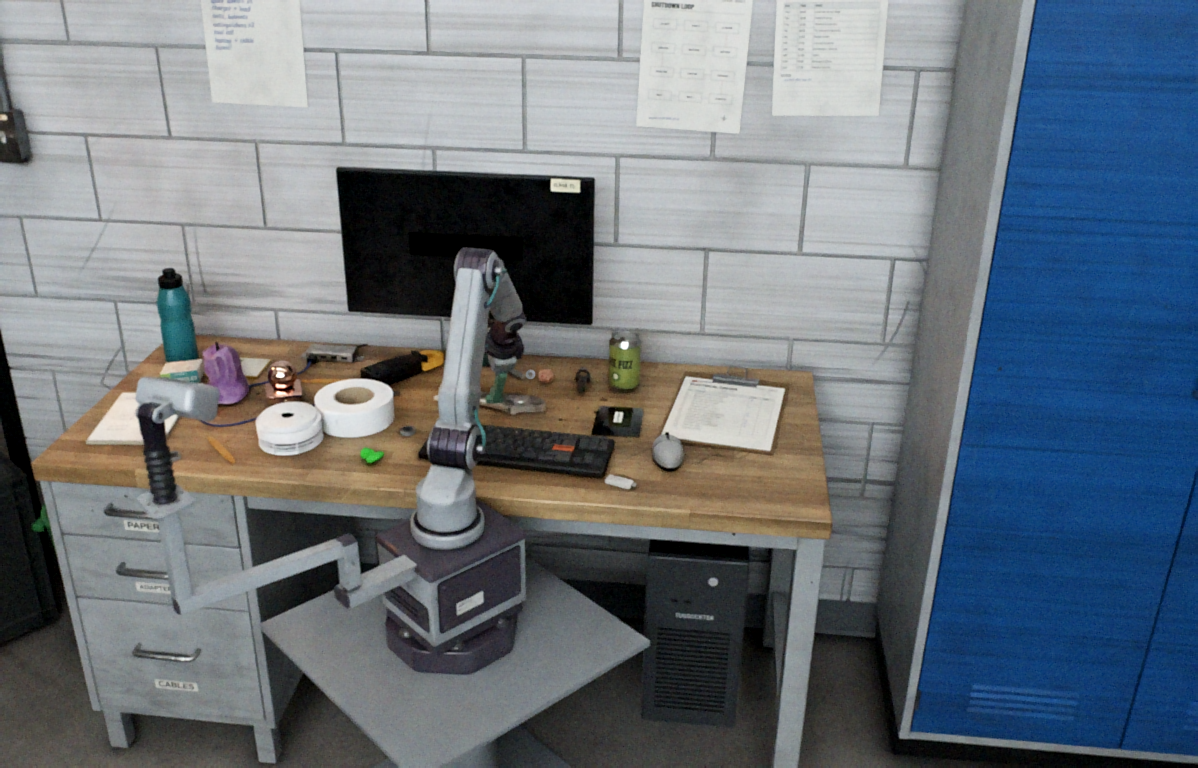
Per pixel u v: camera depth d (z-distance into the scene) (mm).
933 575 2255
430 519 1884
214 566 2244
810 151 2388
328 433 2277
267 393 2399
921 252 2451
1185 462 2087
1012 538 2198
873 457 2675
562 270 2393
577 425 2324
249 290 2689
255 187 2576
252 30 2422
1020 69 1832
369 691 1898
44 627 2894
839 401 2624
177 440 2255
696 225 2487
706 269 2535
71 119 2560
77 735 2554
